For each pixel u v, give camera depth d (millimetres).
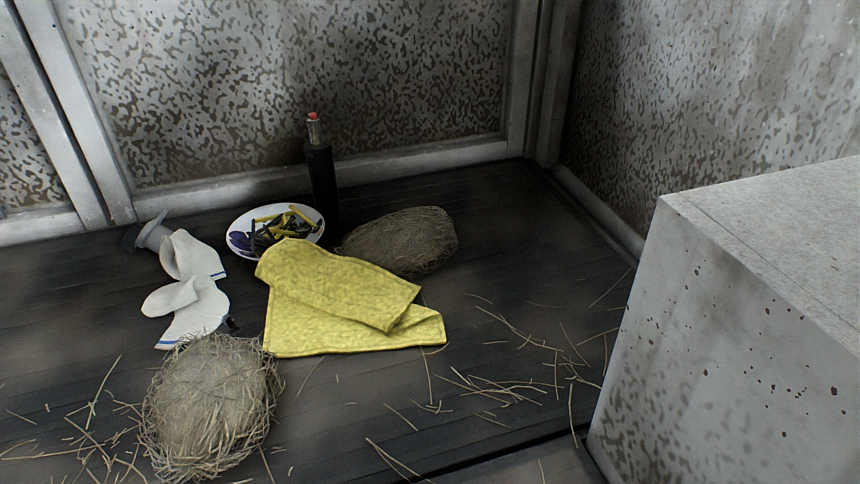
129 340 860
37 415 751
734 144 808
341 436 719
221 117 1088
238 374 742
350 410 751
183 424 678
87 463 691
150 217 1136
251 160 1162
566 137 1265
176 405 695
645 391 573
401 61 1136
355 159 1237
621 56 1017
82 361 825
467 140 1303
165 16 955
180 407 693
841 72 639
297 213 1051
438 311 901
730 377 449
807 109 688
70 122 981
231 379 730
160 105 1039
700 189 496
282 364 817
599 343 843
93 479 675
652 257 516
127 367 815
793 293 385
